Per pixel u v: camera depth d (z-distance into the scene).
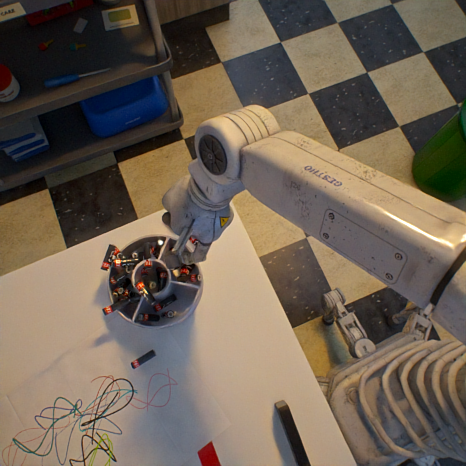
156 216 0.817
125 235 0.805
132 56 1.196
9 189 1.585
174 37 1.787
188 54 1.768
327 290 1.492
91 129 1.478
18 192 1.582
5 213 1.558
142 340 0.750
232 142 0.359
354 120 1.689
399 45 1.796
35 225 1.546
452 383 0.811
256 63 1.760
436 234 0.256
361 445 1.098
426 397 0.911
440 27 1.826
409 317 1.260
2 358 0.739
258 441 0.707
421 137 1.671
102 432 0.707
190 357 0.744
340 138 1.665
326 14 1.838
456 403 0.798
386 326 1.459
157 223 0.813
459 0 1.870
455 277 0.240
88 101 1.404
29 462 0.693
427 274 0.257
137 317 0.703
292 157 0.328
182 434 0.708
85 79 1.172
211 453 0.701
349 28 1.818
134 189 1.592
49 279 0.780
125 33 1.218
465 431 0.926
